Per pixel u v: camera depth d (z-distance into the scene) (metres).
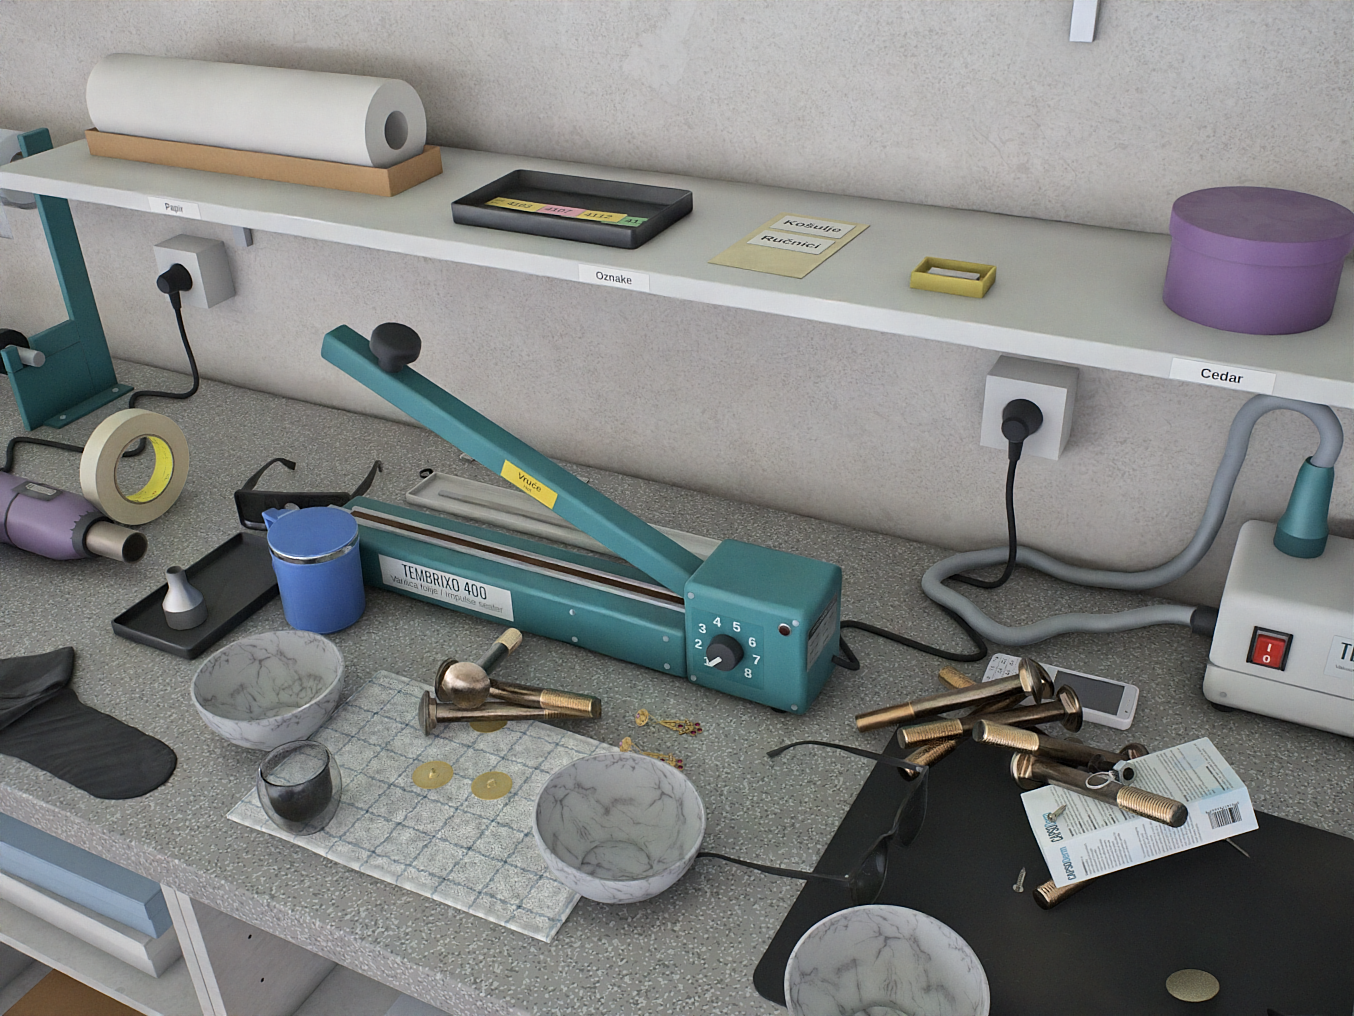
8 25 1.711
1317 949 0.944
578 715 1.180
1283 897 0.986
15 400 1.806
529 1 1.347
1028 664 1.112
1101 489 1.313
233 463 1.630
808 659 1.142
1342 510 1.211
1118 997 0.915
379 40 1.455
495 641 1.246
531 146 1.429
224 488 1.577
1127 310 1.022
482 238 1.211
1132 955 0.945
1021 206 1.214
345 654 1.287
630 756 1.047
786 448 1.465
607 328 1.499
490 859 1.043
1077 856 0.963
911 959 0.909
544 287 1.513
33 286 1.949
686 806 1.031
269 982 1.347
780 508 1.508
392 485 1.570
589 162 1.405
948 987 0.890
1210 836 0.954
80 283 1.742
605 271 1.144
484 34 1.390
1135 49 1.106
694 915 0.993
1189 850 1.030
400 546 1.337
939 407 1.353
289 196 1.339
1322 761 1.114
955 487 1.389
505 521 1.472
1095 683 1.197
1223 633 1.128
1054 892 0.976
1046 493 1.343
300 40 1.505
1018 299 1.047
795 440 1.454
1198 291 0.987
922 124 1.220
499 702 1.175
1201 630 1.198
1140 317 1.009
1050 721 1.120
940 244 1.160
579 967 0.955
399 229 1.240
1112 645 1.260
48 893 1.466
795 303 1.073
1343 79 1.046
